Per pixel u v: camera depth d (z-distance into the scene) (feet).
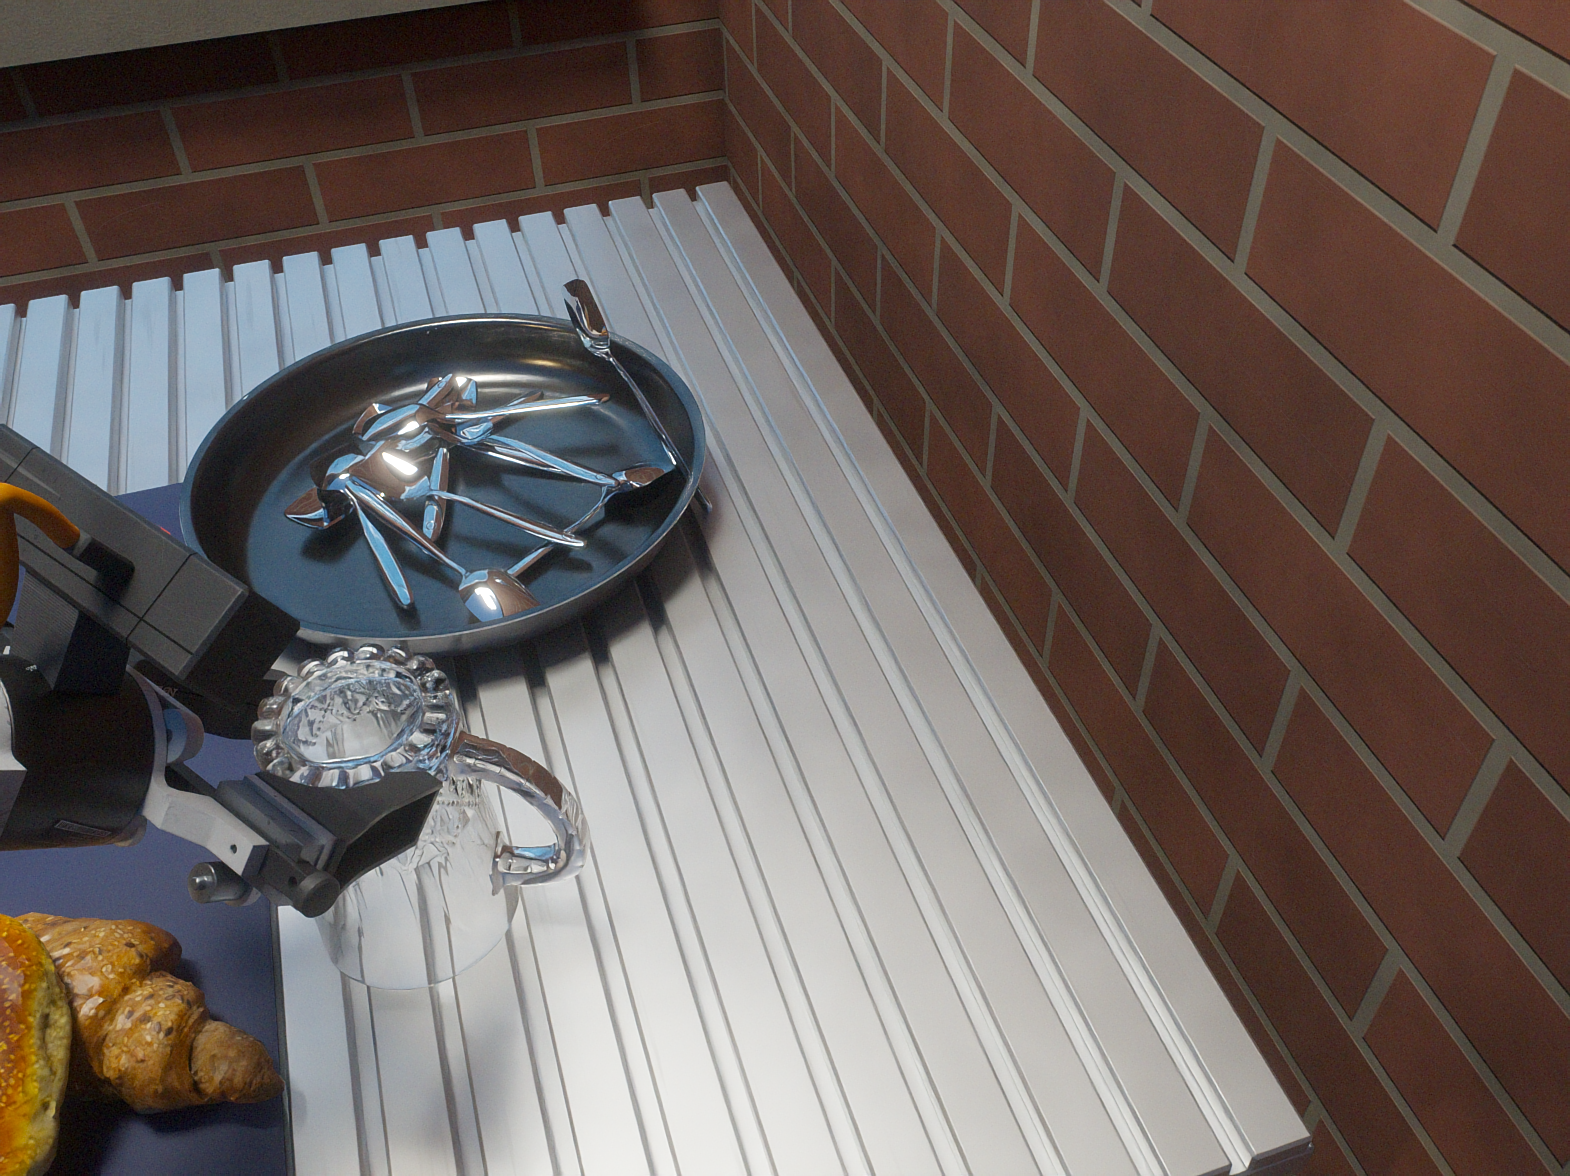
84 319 3.059
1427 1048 2.085
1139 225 2.342
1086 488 2.774
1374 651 1.986
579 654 2.299
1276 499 2.136
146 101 4.295
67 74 4.176
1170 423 2.394
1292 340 2.003
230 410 2.595
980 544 3.425
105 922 1.781
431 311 3.057
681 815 2.058
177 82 4.286
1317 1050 2.403
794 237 4.400
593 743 2.161
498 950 1.900
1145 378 2.442
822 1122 1.717
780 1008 1.829
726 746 2.151
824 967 1.872
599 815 2.061
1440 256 1.679
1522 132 1.516
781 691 2.231
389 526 2.462
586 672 2.269
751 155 4.677
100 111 4.273
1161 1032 1.837
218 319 3.049
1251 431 2.159
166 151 4.410
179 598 1.219
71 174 4.367
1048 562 3.044
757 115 4.489
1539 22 1.460
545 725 2.241
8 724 1.226
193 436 2.746
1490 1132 1.983
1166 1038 1.831
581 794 2.090
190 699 1.662
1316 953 2.332
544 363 2.832
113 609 1.236
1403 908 2.062
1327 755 2.163
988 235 2.950
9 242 4.444
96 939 1.742
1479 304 1.635
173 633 1.204
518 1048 1.795
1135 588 2.667
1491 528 1.702
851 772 2.110
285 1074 1.818
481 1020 1.825
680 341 2.954
